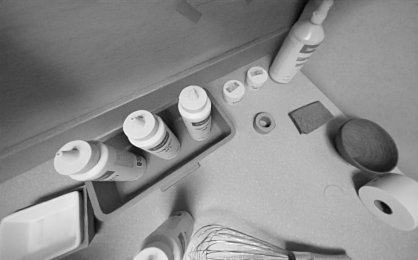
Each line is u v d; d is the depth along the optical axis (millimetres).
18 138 262
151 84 331
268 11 346
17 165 285
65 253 236
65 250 228
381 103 335
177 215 255
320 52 396
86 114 293
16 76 192
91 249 267
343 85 386
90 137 334
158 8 217
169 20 240
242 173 331
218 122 352
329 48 373
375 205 294
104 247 269
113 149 219
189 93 203
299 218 302
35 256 232
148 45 254
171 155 305
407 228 256
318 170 341
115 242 273
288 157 350
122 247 271
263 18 356
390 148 324
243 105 398
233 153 347
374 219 308
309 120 379
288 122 385
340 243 289
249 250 278
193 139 351
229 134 309
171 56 299
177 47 289
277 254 278
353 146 360
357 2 292
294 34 310
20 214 243
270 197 315
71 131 290
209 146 346
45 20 166
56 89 231
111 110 303
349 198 321
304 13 385
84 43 203
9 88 198
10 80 192
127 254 267
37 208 248
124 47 235
